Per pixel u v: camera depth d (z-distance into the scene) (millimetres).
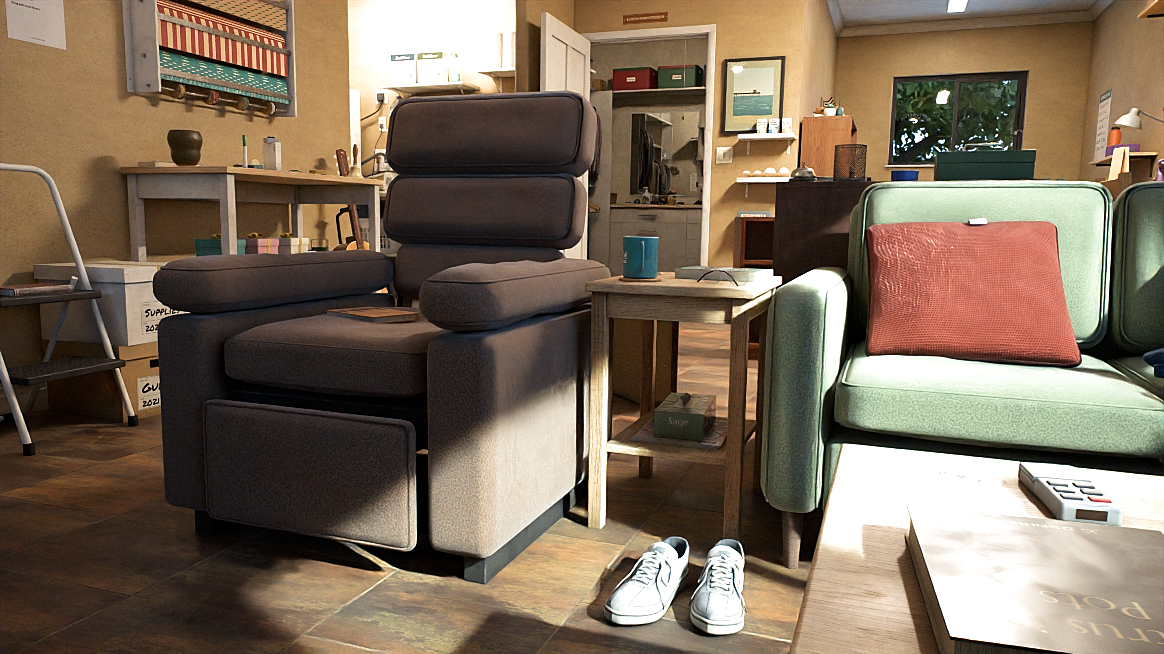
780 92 5840
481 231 2272
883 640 525
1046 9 7754
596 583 1670
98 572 1694
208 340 1785
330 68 4516
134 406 2942
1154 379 1690
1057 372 1634
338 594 1607
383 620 1506
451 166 2335
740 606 1507
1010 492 821
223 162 3842
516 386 1644
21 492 2172
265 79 3927
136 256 3356
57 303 2969
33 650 1392
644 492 2234
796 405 1647
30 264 3019
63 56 3092
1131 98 6345
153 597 1587
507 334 1629
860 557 655
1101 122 7229
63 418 2956
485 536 1582
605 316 1903
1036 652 467
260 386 1870
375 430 1606
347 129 4683
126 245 3386
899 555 660
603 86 9316
